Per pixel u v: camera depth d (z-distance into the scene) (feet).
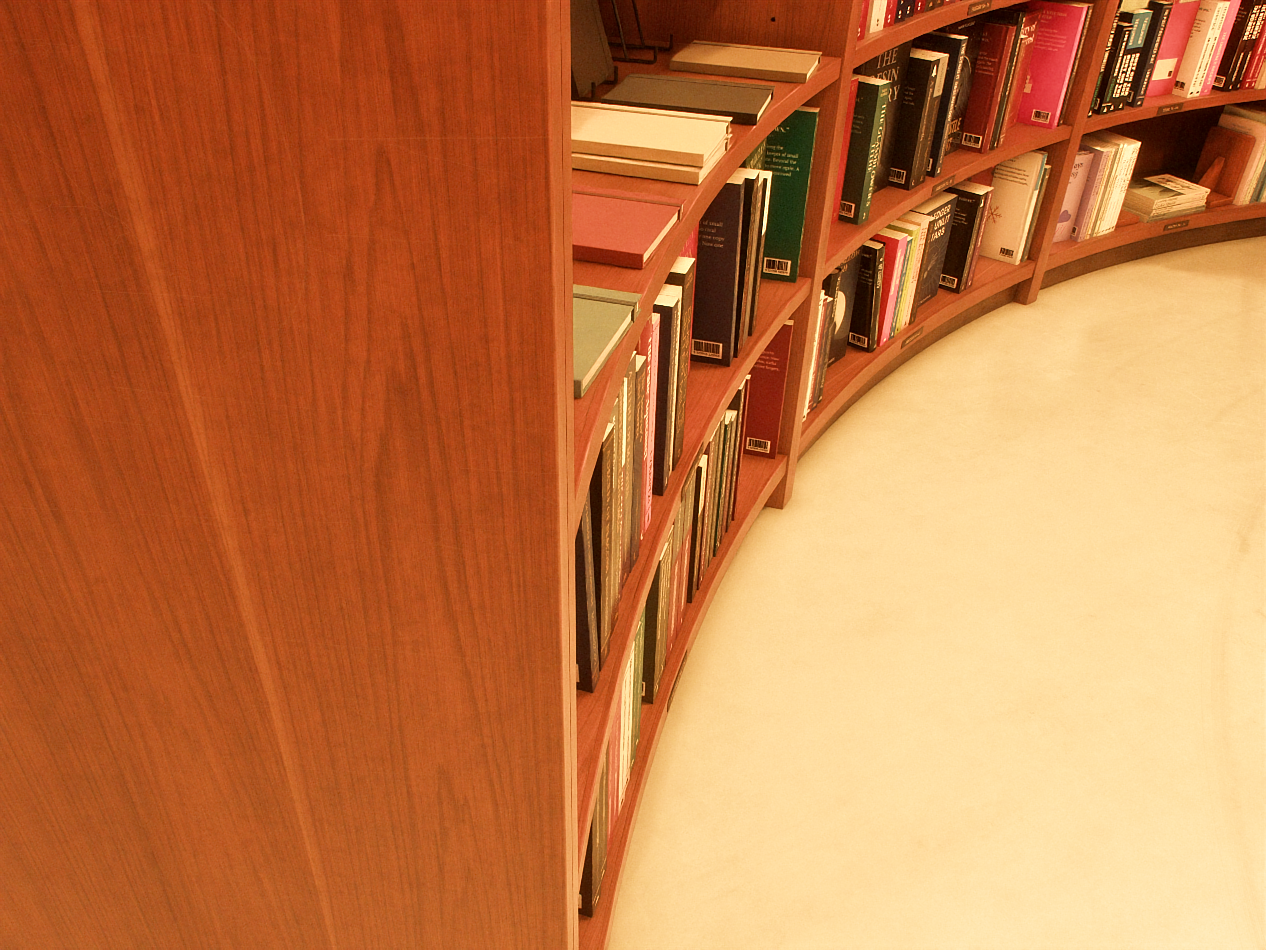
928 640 4.547
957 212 6.597
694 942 3.336
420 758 1.566
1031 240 7.280
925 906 3.465
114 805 1.708
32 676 1.538
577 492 1.548
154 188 1.071
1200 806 3.839
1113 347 7.004
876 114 4.853
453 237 1.072
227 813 1.692
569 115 1.107
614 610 2.634
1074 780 3.924
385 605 1.387
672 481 3.234
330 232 1.081
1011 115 6.635
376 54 0.972
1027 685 4.334
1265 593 4.878
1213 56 7.433
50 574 1.411
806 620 4.634
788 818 3.745
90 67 1.004
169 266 1.122
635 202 2.495
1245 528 5.308
